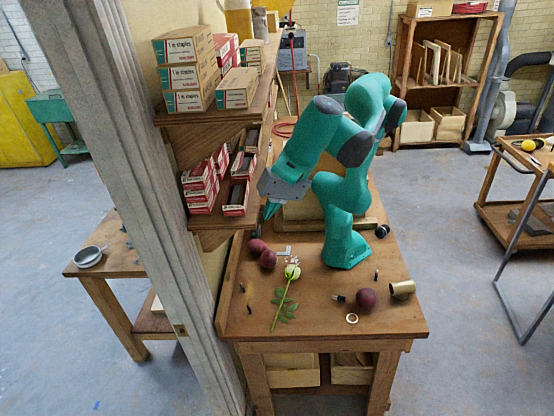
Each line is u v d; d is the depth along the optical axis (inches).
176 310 39.39
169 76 25.63
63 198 142.30
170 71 25.40
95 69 22.70
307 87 158.54
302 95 162.31
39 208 136.86
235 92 26.65
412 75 149.50
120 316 68.51
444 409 65.48
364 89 34.62
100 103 23.73
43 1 20.33
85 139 26.30
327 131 26.56
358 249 53.10
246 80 28.44
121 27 23.36
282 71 140.31
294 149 27.96
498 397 66.70
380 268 52.19
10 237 121.57
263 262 52.47
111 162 27.19
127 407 69.56
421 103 161.96
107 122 24.61
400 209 120.50
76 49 21.55
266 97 30.53
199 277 38.96
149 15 29.37
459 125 150.01
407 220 115.05
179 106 27.21
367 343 46.50
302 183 31.36
